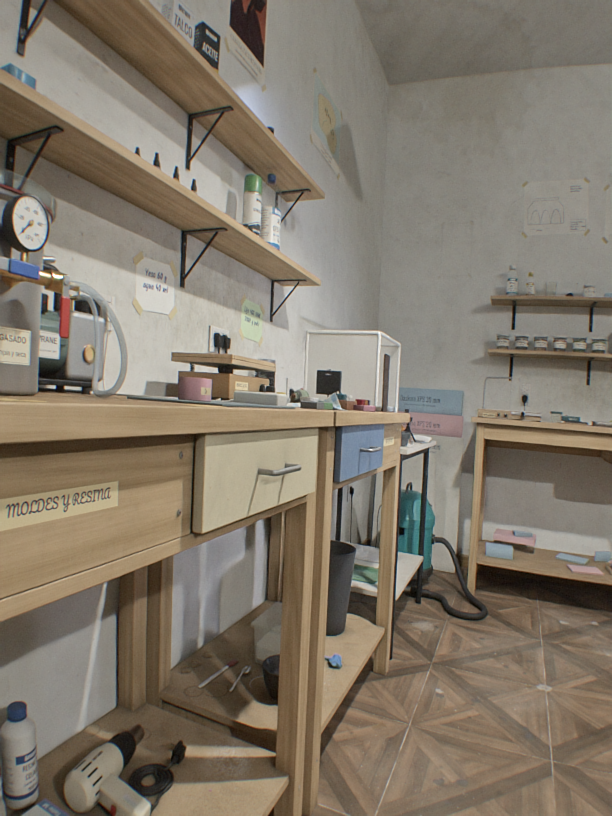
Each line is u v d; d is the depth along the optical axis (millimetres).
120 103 1284
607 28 2824
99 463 563
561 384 3296
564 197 3261
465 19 2960
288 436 987
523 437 2868
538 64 3257
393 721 1730
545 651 2311
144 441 631
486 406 3482
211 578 1836
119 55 1263
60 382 996
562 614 2769
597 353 3020
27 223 573
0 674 1046
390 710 1795
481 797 1379
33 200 577
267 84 2008
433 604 2823
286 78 2160
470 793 1395
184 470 712
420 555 2810
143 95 1361
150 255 1440
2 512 450
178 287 1568
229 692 1498
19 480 467
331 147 2690
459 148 3520
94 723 1284
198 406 746
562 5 2723
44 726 1161
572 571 2821
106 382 1312
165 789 1078
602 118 3154
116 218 1307
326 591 1302
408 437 2211
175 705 1457
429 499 3488
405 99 3660
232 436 791
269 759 1223
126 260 1352
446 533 3425
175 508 697
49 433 465
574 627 2594
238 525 862
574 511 3275
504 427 2907
